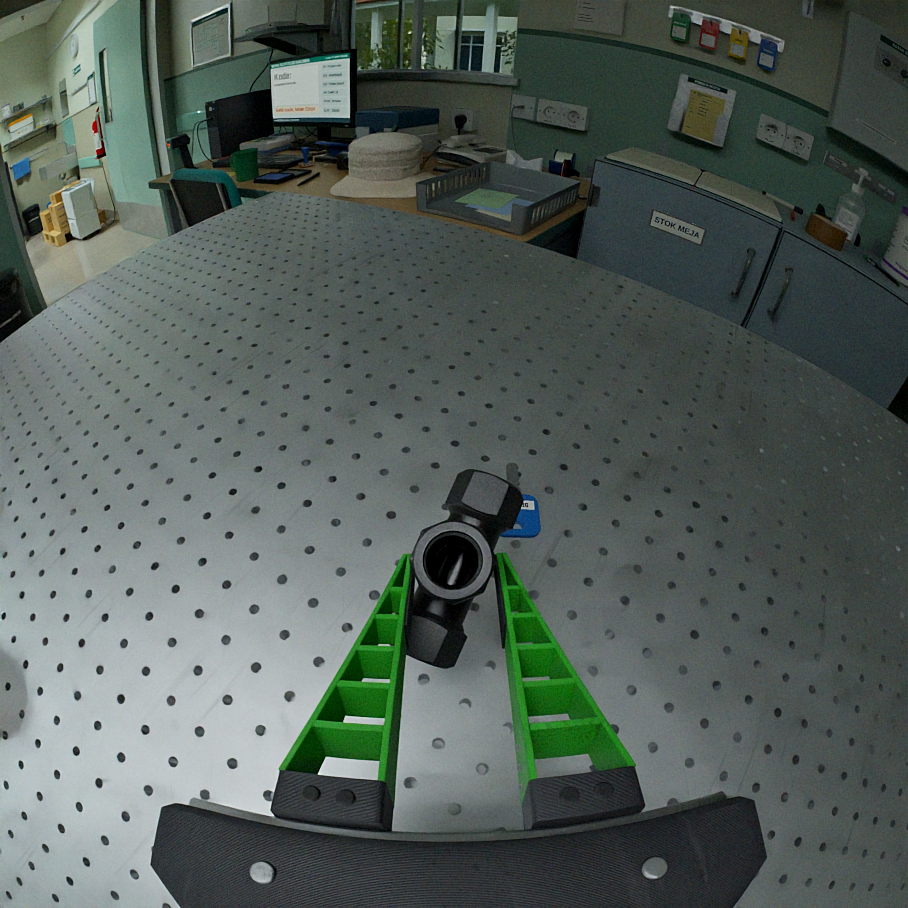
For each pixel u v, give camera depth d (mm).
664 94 962
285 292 476
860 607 242
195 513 276
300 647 225
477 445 333
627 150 951
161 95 1849
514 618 151
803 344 826
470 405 361
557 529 287
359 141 918
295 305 457
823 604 247
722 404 387
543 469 321
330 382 372
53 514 260
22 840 98
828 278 703
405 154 936
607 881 60
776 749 183
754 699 207
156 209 2542
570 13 909
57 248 2986
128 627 216
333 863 65
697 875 56
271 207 699
